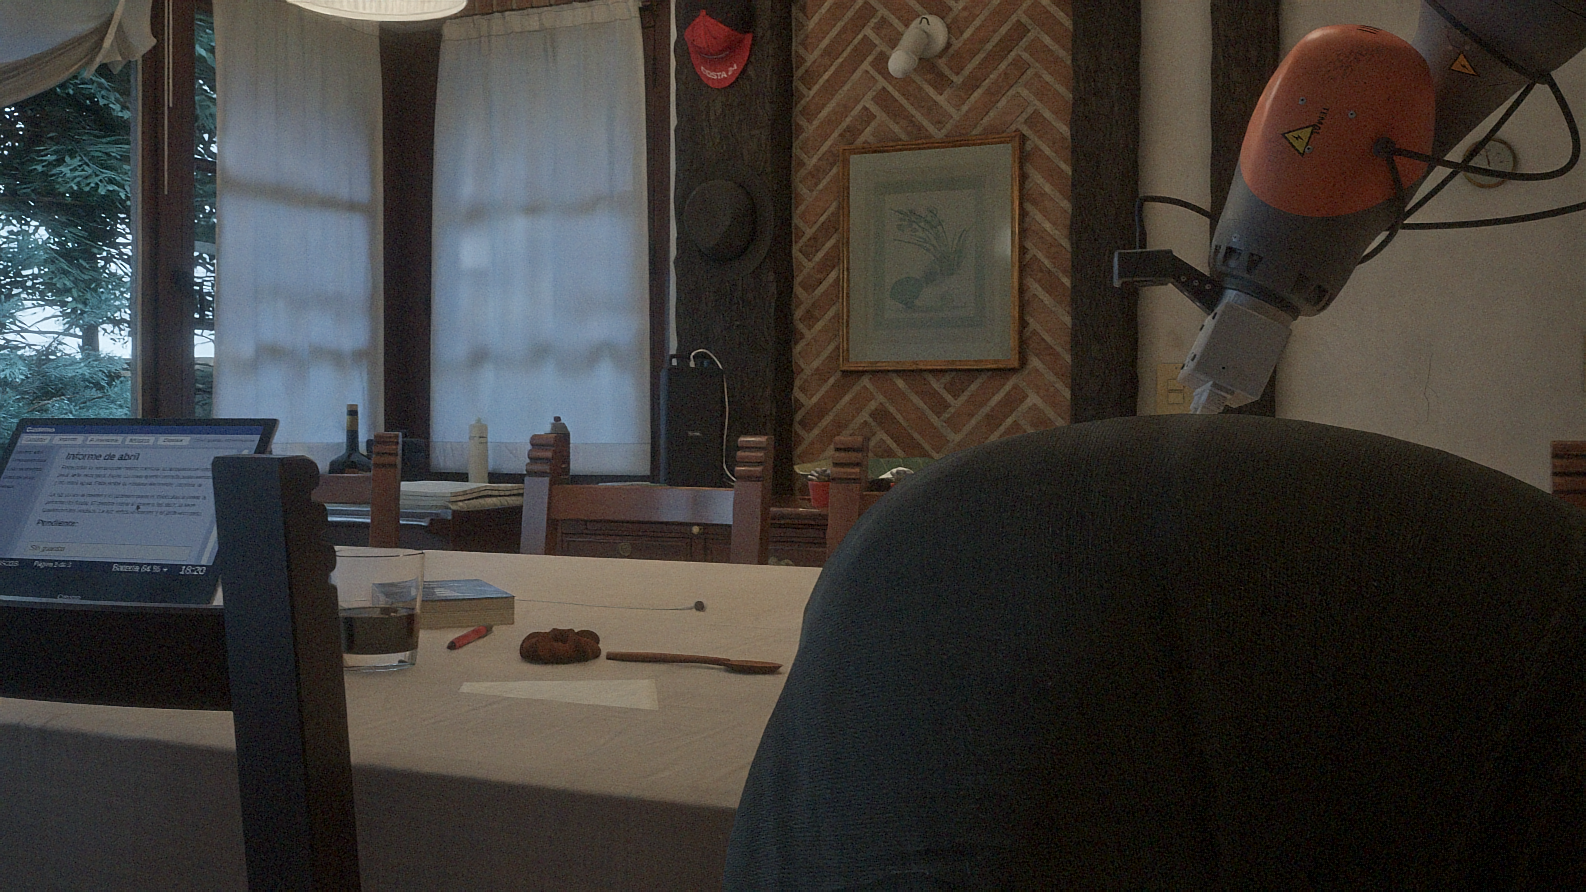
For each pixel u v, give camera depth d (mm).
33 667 802
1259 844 230
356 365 4027
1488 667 220
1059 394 3409
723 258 3559
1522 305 3038
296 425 3762
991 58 3466
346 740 782
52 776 980
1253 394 1036
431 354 4129
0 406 12503
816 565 2918
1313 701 226
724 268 3602
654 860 799
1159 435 252
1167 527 233
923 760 239
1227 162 3191
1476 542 227
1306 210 1042
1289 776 228
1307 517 230
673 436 3376
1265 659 226
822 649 264
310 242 3852
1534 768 215
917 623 247
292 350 3759
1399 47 1032
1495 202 3057
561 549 3152
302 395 3768
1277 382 3232
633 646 1344
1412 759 223
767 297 3574
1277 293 1063
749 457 2215
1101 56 3263
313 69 3852
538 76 4014
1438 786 221
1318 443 245
